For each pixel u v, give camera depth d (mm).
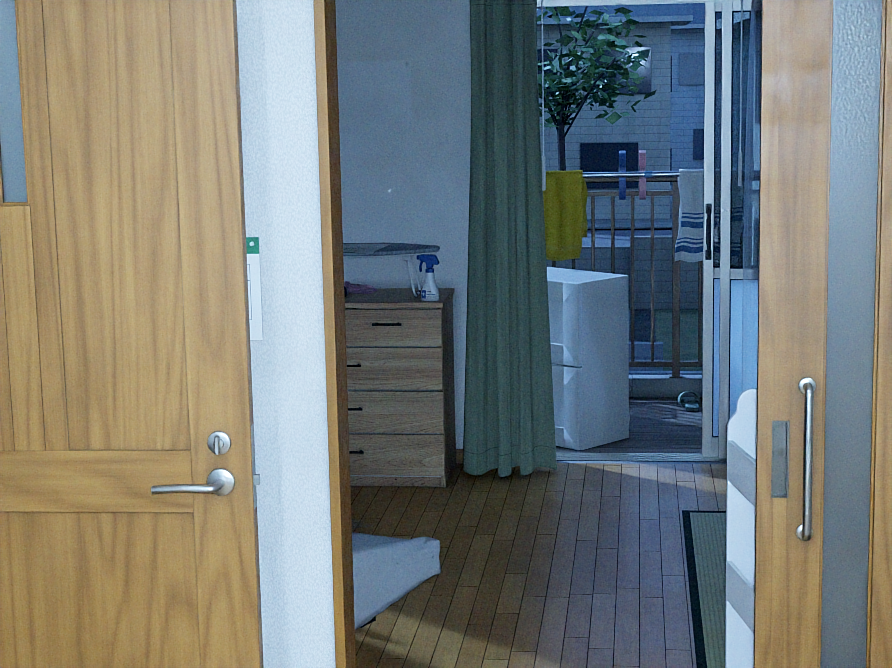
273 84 3204
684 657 4768
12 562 3093
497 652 4839
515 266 6843
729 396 7022
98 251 2976
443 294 6790
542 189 6675
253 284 3276
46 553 3084
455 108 6860
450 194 6924
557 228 7961
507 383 6775
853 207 3143
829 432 3222
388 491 6675
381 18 6832
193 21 2887
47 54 2922
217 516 3039
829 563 3267
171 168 2939
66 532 3073
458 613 5187
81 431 3037
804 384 3184
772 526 3254
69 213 2969
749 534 3930
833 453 3228
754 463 3660
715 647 4833
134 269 2976
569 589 5398
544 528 6105
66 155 2951
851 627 3284
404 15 6819
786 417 3214
